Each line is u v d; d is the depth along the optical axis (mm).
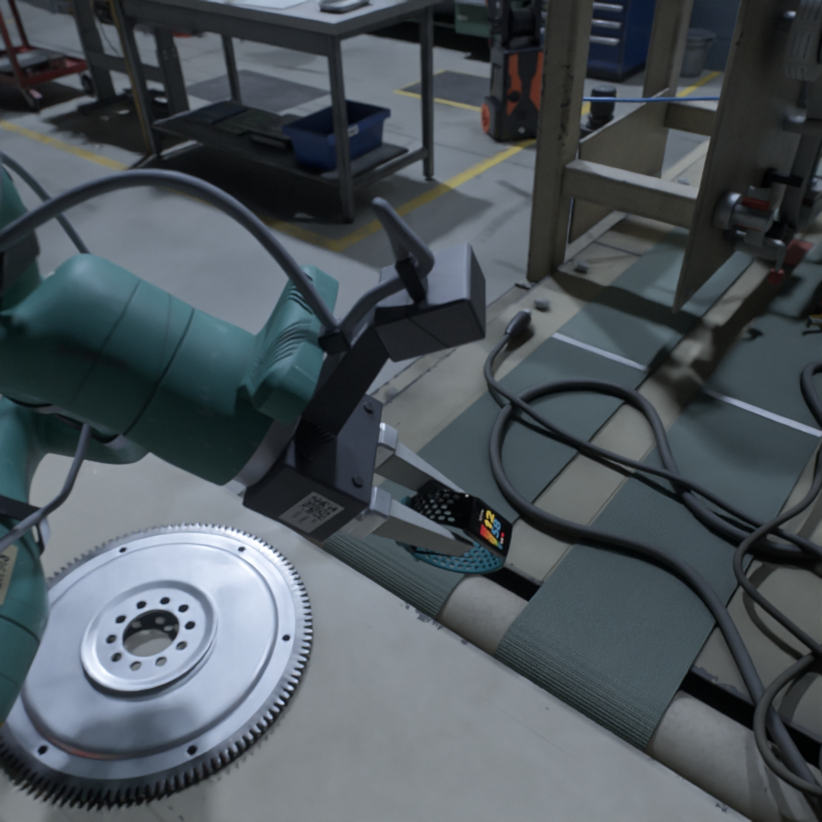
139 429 341
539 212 1261
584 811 567
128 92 4729
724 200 1006
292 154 3678
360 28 3093
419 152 3716
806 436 940
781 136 1145
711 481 883
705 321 1146
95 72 4698
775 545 793
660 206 1130
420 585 785
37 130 4569
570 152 1195
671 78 1397
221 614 691
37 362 315
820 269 1253
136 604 699
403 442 951
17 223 301
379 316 311
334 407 357
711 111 1381
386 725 622
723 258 1154
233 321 2890
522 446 937
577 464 914
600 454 914
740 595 763
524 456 923
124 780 583
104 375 323
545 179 1221
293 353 316
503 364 1073
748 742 649
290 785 586
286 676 648
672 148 4132
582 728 616
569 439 934
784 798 613
